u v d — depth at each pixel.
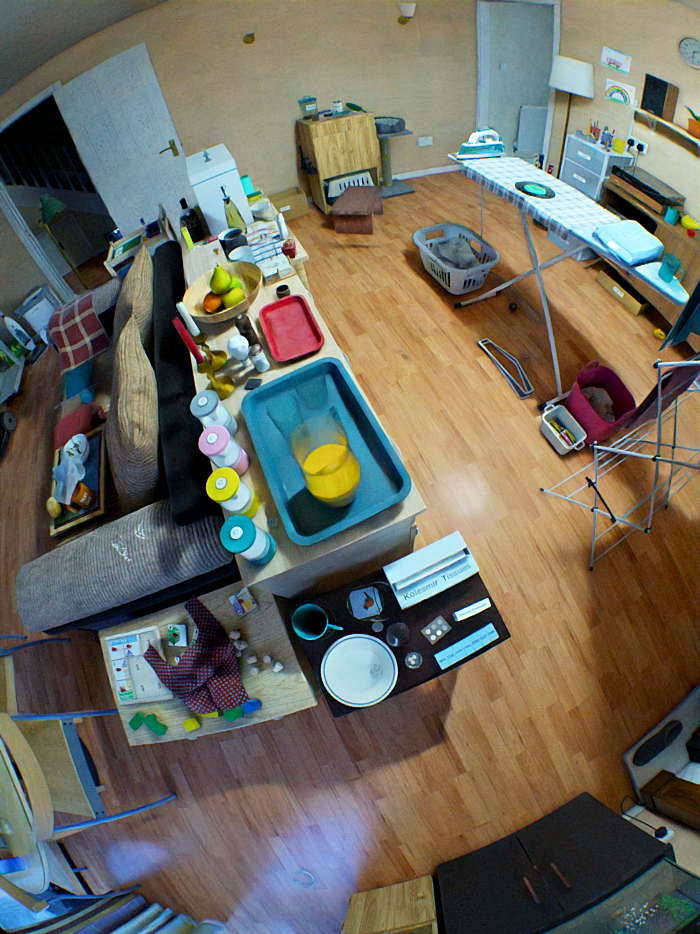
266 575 0.720
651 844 0.321
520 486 1.544
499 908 0.382
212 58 1.533
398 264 2.359
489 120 2.704
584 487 1.498
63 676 1.268
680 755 0.768
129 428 0.868
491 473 1.590
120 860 0.719
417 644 0.862
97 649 1.348
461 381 1.838
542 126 2.776
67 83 1.082
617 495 1.454
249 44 1.536
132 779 1.018
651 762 0.805
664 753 0.805
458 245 2.047
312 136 2.176
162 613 0.958
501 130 2.834
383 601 0.918
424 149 2.872
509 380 1.812
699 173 1.128
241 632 0.921
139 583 0.866
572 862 0.454
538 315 2.018
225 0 1.109
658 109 0.988
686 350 1.798
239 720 0.797
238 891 0.714
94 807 0.637
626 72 1.053
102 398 1.484
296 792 1.023
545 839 0.650
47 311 2.345
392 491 0.774
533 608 1.293
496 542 1.444
